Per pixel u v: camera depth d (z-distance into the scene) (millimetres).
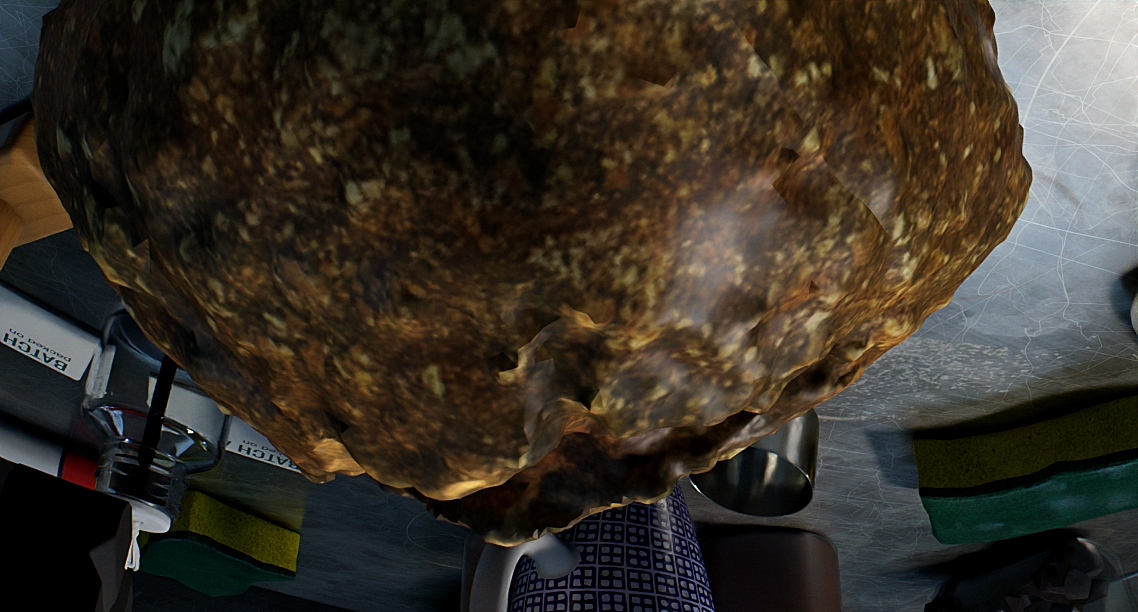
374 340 89
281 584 404
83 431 238
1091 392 338
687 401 112
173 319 90
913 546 456
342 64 76
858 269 123
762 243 110
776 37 100
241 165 78
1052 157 225
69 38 80
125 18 77
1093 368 322
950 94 132
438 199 84
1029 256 257
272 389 91
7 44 116
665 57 91
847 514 400
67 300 180
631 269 98
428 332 90
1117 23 194
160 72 75
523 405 99
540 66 84
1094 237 256
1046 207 241
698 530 390
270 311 84
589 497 130
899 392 309
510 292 91
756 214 107
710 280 106
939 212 136
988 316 279
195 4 73
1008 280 265
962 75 134
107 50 77
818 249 116
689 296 104
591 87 87
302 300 84
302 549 359
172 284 83
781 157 105
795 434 275
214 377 91
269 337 86
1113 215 250
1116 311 292
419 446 98
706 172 99
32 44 120
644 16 88
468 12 80
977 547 476
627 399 106
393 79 79
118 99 77
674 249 101
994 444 345
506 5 80
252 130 77
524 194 88
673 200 98
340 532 344
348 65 76
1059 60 200
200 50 74
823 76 107
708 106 97
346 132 79
